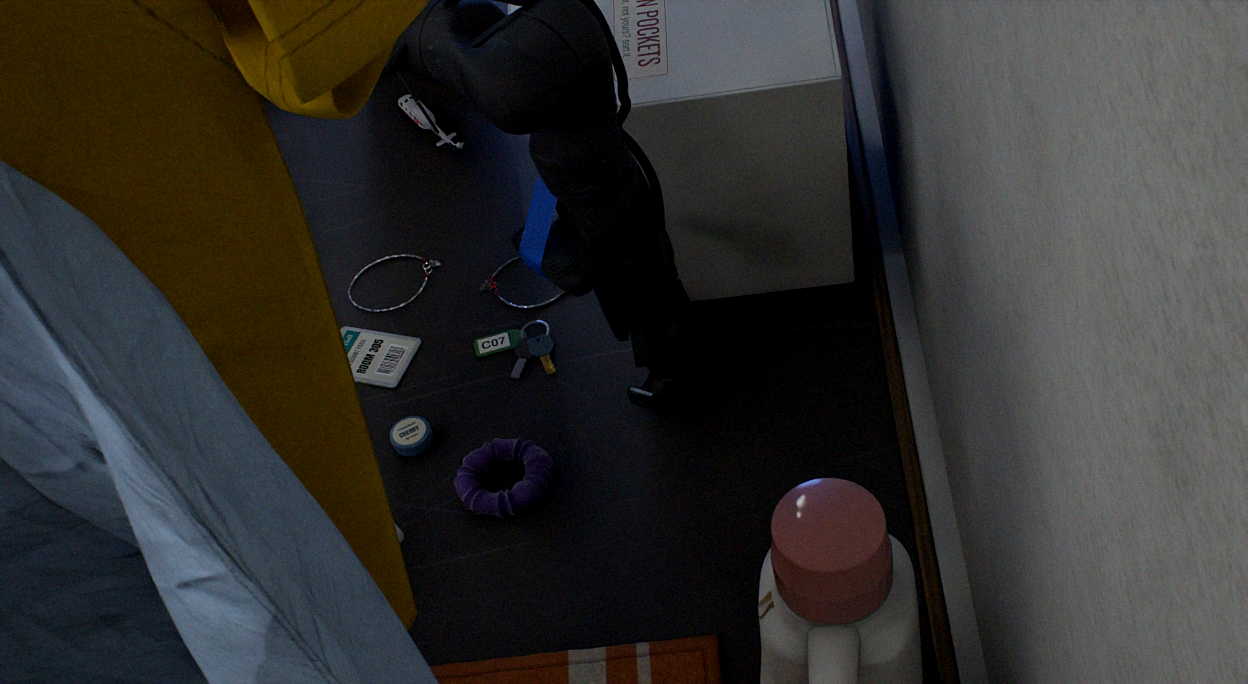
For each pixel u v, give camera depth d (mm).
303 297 628
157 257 583
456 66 987
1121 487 522
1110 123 474
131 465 316
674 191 1237
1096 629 605
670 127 1181
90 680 523
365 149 1588
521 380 1326
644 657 1111
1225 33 349
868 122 1480
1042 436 682
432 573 1201
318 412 683
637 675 1102
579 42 975
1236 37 341
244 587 341
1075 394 588
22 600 471
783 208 1255
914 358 1266
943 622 1093
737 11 1225
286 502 469
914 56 1058
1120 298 488
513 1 988
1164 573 473
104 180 550
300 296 627
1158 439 459
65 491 401
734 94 1155
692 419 1262
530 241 1103
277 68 510
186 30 505
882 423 1225
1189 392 416
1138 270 459
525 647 1139
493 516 1229
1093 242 520
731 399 1270
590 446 1261
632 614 1143
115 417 305
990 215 766
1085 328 552
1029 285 668
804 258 1304
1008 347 756
